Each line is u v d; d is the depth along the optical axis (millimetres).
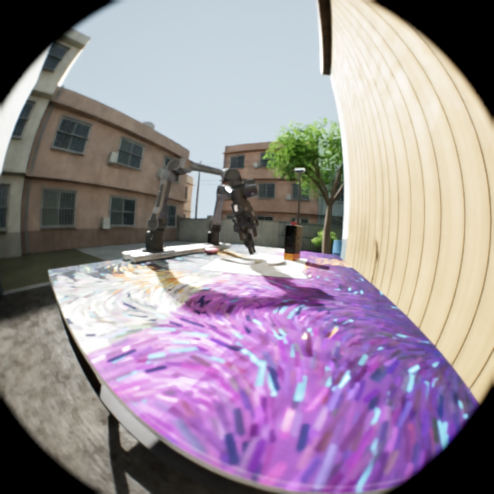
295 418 90
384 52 231
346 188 1593
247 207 654
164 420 79
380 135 638
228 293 377
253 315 280
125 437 328
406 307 449
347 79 860
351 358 157
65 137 3181
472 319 124
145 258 627
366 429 61
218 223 1169
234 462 53
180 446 60
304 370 149
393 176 591
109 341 153
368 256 953
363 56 422
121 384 100
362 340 190
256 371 150
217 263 697
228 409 101
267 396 117
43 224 3296
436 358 100
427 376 82
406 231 512
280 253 1179
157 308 268
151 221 683
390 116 469
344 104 1180
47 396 266
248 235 787
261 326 245
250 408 103
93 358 116
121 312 228
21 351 366
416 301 393
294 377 140
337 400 101
